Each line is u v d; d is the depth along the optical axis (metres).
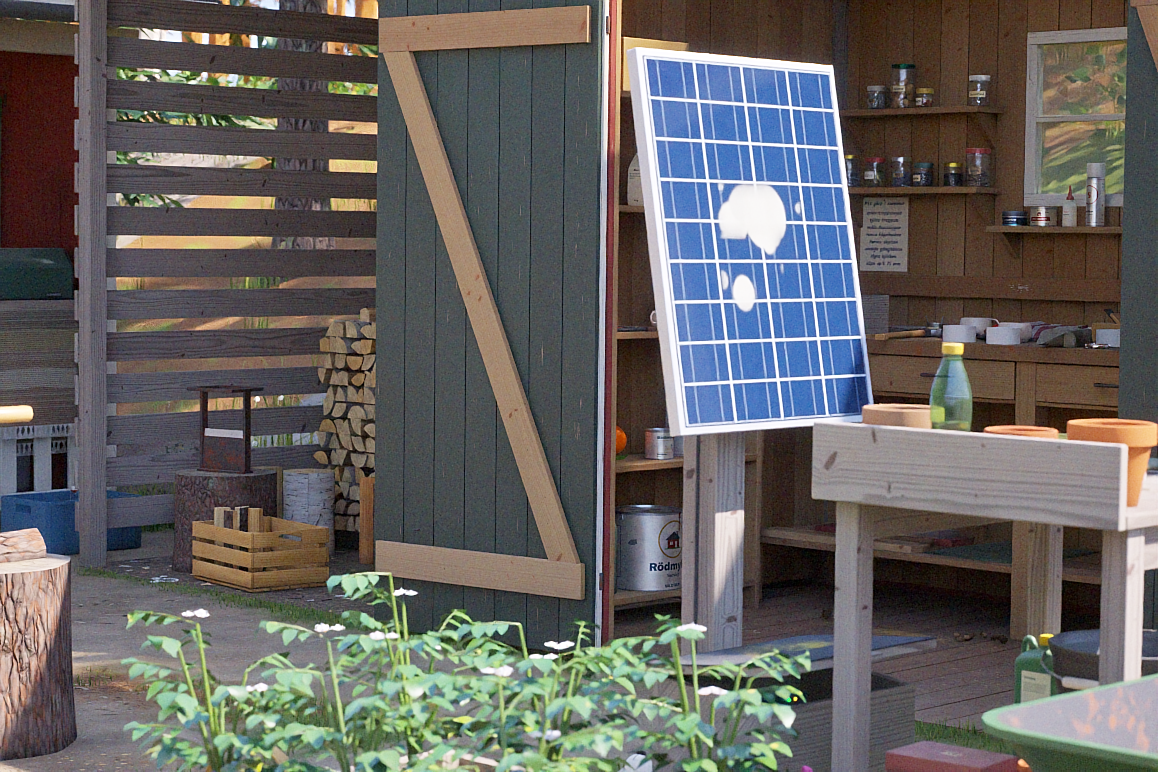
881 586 8.318
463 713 6.043
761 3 8.031
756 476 7.753
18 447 9.745
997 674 6.652
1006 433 3.630
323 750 5.590
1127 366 5.507
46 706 5.508
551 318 6.775
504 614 6.924
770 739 4.046
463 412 6.985
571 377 6.741
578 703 3.169
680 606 7.815
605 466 6.734
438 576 7.041
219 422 9.046
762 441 7.956
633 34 7.603
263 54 9.102
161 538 9.413
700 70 4.222
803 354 4.326
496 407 6.912
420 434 7.088
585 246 6.692
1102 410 7.695
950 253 8.084
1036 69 7.823
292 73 9.205
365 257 9.511
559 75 6.722
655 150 4.113
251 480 8.480
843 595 3.854
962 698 6.294
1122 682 3.342
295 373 9.292
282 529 8.404
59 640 5.559
